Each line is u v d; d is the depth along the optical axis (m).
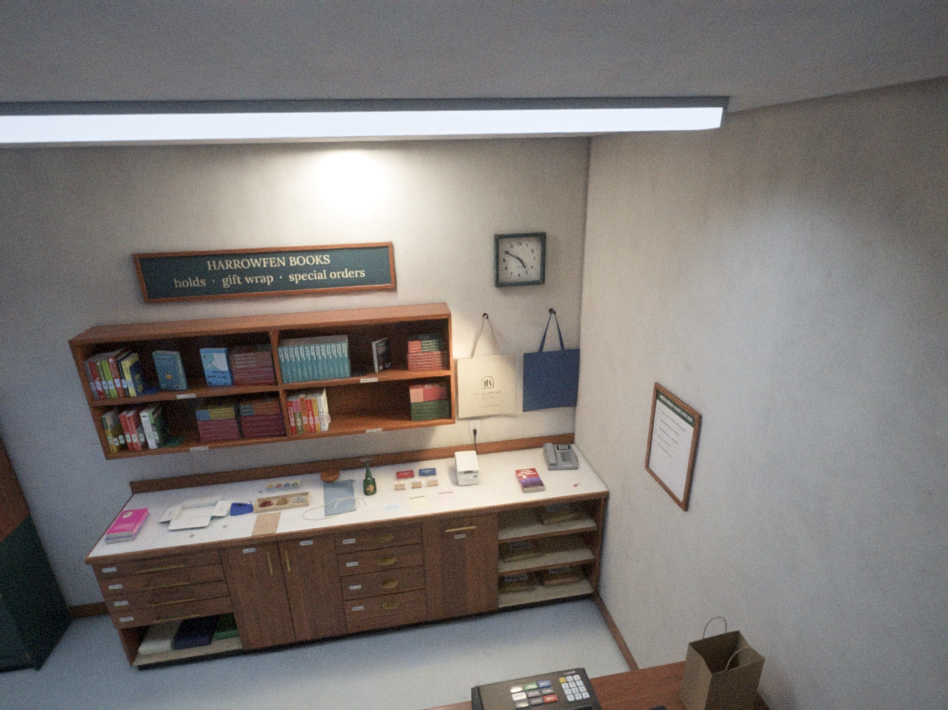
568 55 0.763
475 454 3.123
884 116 1.201
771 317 1.605
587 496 2.941
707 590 2.073
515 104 1.209
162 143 2.372
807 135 1.417
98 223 2.553
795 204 1.477
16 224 2.495
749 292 1.692
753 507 1.761
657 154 2.167
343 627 2.999
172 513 2.828
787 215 1.509
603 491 2.958
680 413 2.146
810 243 1.437
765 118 1.561
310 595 2.879
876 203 1.238
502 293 3.036
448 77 0.913
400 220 2.793
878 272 1.248
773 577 1.693
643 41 0.690
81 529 3.107
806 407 1.499
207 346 2.843
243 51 0.681
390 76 0.887
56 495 3.006
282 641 2.959
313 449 3.182
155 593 2.705
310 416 2.865
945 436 1.127
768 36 0.683
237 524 2.769
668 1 0.524
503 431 3.368
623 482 2.764
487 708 1.608
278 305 2.841
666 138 2.092
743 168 1.672
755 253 1.650
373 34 0.616
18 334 2.668
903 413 1.216
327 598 2.906
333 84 0.950
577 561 3.160
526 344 3.178
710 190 1.845
